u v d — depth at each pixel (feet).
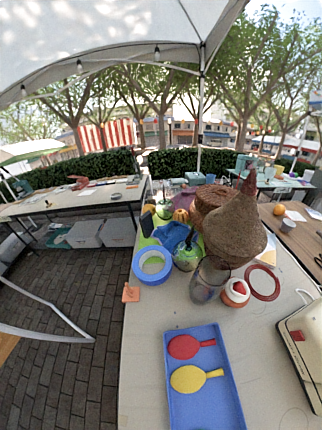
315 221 1.464
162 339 0.565
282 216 1.652
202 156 4.891
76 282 2.681
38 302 1.912
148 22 1.161
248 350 0.451
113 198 2.209
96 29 1.047
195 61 2.101
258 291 0.781
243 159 3.429
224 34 1.008
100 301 2.349
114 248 3.435
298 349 0.301
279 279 0.826
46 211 2.042
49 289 2.309
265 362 0.363
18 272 2.441
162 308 0.747
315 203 3.750
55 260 3.191
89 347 1.444
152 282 0.846
